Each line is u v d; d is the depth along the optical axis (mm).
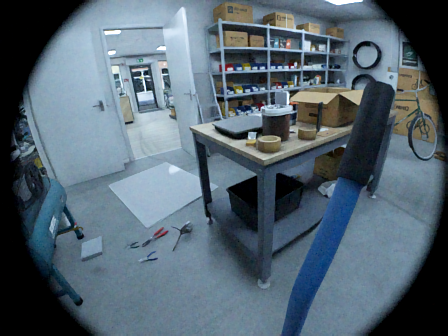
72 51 2049
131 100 8920
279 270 1236
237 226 1343
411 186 1925
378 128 170
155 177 2582
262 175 798
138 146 3973
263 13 3605
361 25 4261
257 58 3890
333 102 1047
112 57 7835
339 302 989
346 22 4552
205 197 1583
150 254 1416
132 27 2569
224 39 2961
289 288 1113
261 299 1068
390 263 1151
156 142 4131
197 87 3427
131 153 3173
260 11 3556
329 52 4667
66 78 2119
